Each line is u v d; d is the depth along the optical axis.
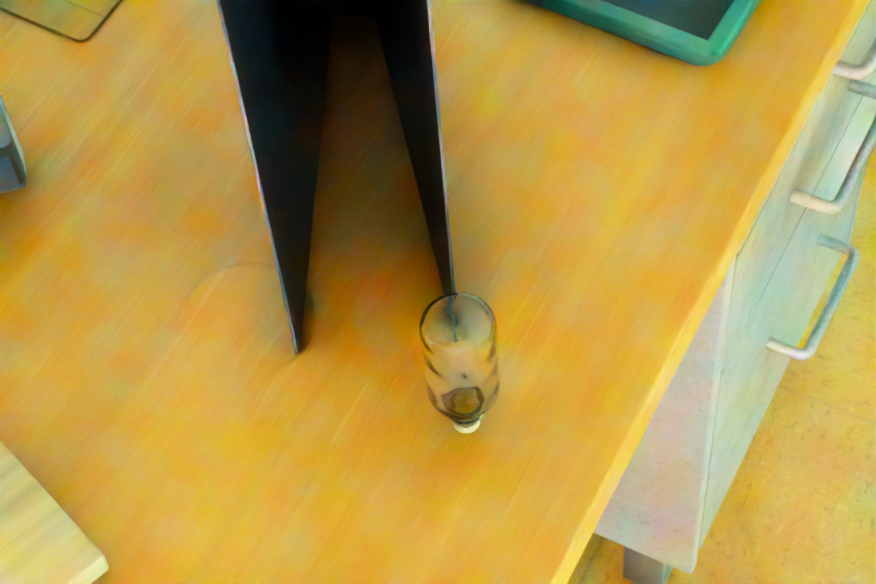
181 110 1.164
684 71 1.157
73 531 0.984
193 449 1.025
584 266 1.078
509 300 1.068
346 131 1.146
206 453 1.023
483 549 0.980
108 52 1.194
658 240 1.086
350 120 1.151
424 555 0.980
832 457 1.854
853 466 1.847
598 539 1.818
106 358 1.063
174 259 1.099
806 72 1.150
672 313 1.056
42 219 1.122
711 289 1.076
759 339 1.543
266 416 1.034
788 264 1.539
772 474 1.847
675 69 1.158
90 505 1.010
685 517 1.601
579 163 1.121
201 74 1.179
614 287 1.069
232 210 1.117
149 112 1.164
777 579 1.784
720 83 1.149
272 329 1.067
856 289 1.964
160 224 1.114
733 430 1.598
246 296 1.081
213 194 1.125
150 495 1.011
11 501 0.997
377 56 1.179
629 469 1.582
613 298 1.065
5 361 1.066
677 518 1.609
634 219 1.095
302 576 0.978
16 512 0.993
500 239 1.093
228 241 1.104
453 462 1.011
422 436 1.021
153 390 1.048
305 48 1.078
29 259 1.105
